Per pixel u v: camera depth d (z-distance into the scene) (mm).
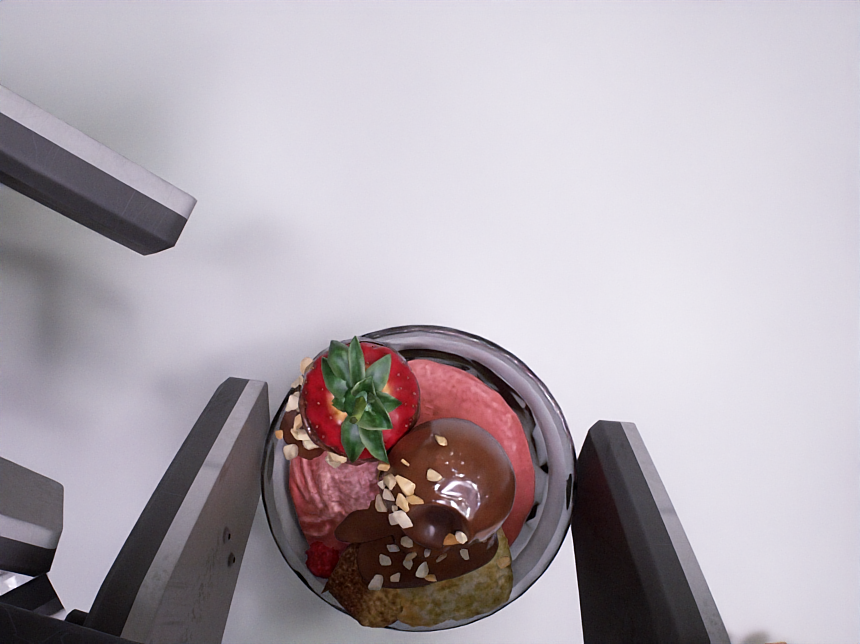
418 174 202
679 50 211
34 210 194
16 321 192
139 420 193
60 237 194
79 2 199
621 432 102
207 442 84
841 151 213
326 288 199
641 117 208
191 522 69
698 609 65
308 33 203
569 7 209
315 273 199
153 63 199
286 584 193
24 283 193
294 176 200
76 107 197
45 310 193
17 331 191
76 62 198
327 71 203
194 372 195
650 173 207
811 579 203
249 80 201
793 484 205
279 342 197
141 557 61
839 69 216
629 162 207
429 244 201
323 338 198
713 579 201
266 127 200
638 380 203
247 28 202
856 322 210
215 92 200
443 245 202
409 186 202
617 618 76
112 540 190
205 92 200
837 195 212
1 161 56
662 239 206
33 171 58
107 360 193
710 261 207
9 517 59
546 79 207
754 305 207
